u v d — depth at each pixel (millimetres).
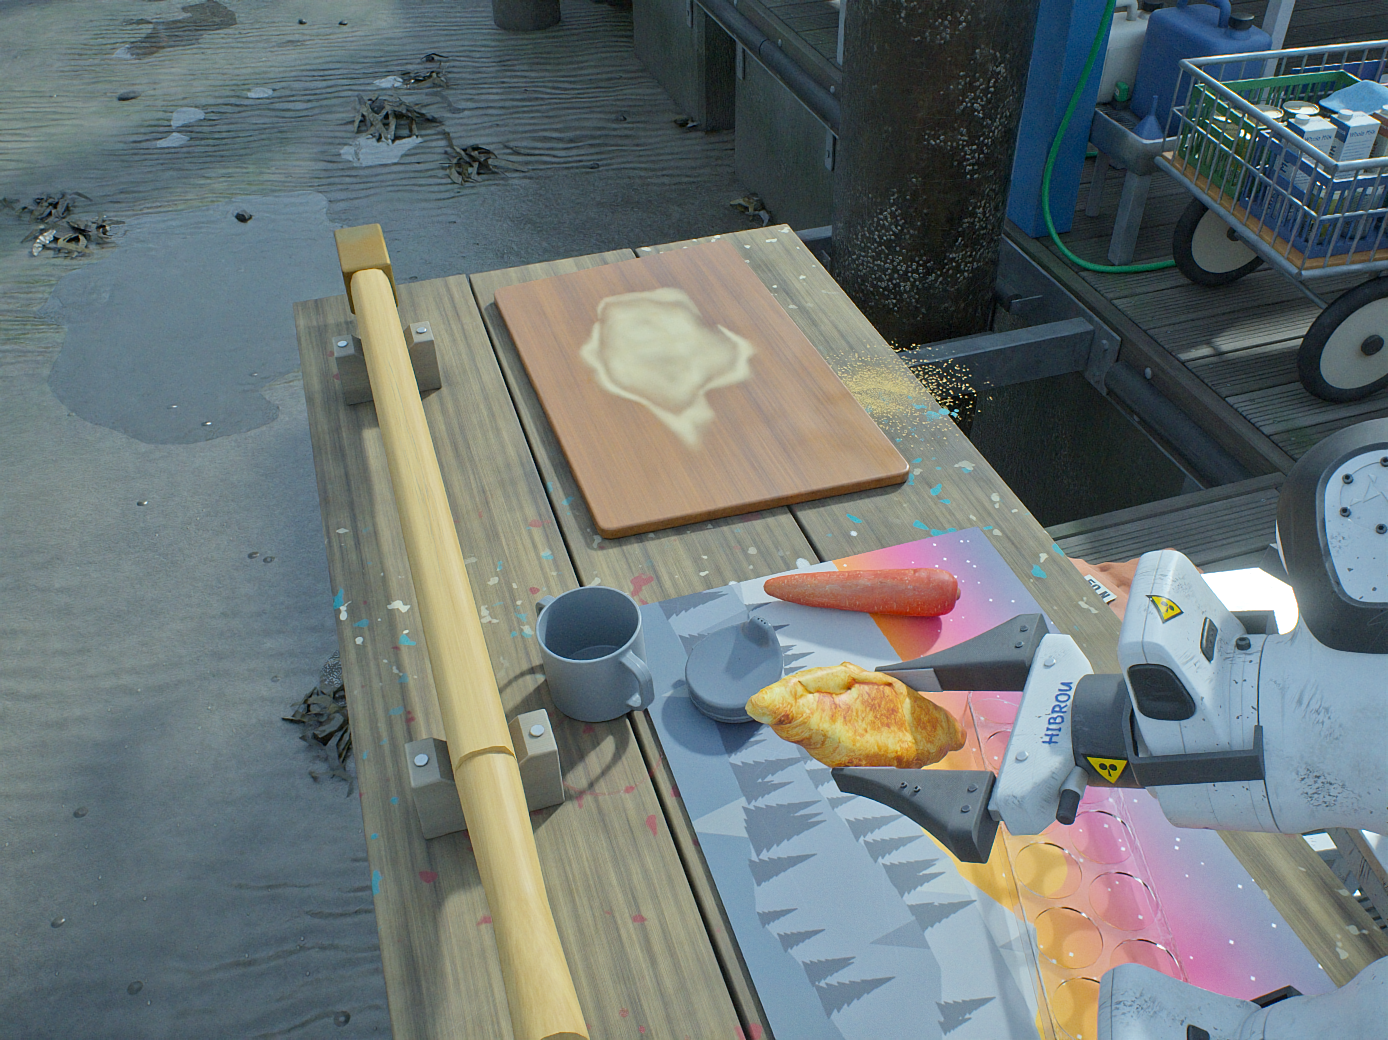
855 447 1161
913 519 1100
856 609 990
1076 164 3101
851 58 2697
